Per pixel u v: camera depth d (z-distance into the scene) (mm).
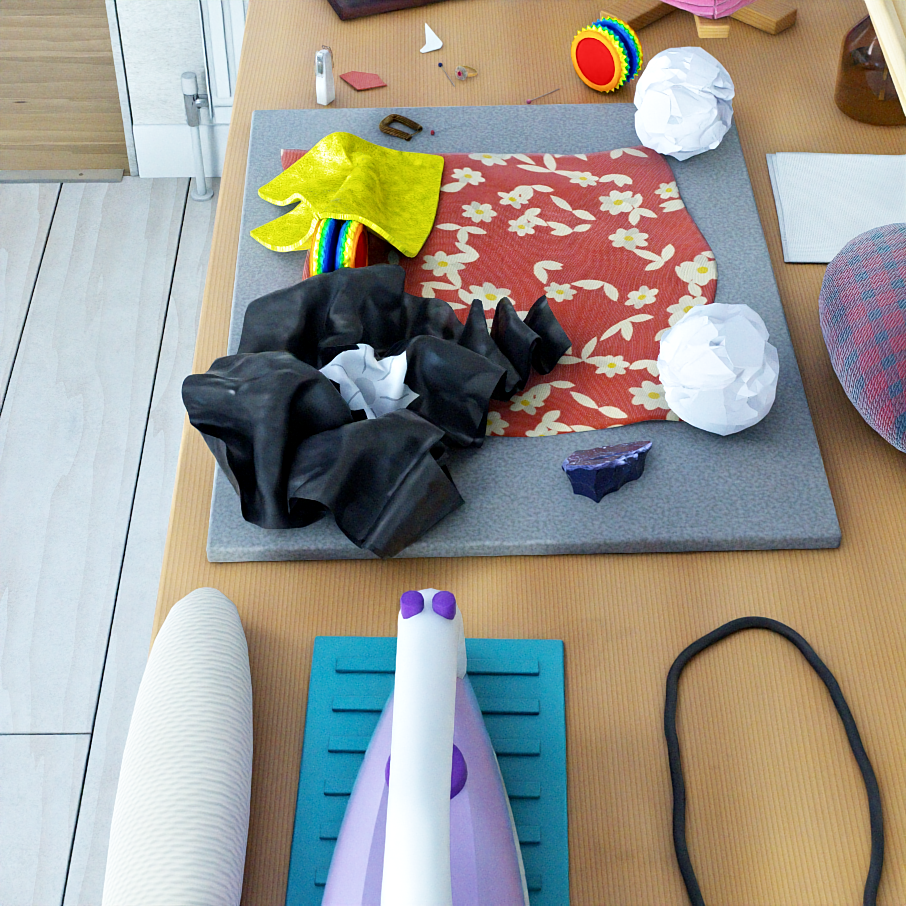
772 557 1166
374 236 1405
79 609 2382
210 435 1193
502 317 1281
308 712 1069
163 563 1167
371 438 1143
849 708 1074
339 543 1159
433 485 1130
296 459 1168
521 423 1243
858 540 1177
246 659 1057
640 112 1450
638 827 1012
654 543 1162
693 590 1145
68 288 2895
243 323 1284
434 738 868
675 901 976
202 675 1026
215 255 1411
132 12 2926
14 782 2175
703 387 1190
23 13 3548
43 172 3133
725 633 1112
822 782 1034
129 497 2538
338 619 1129
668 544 1163
